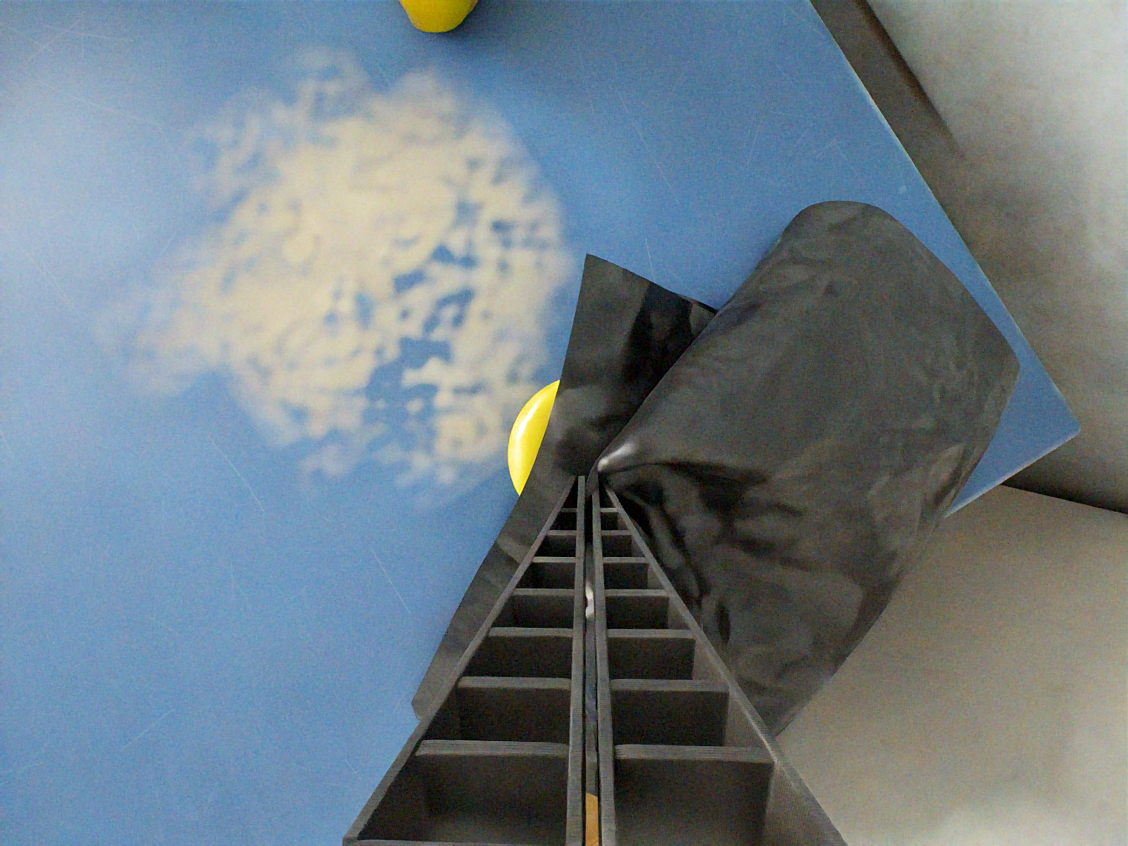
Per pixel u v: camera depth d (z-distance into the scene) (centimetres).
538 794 7.8
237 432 22.7
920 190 21.1
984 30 25.2
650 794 7.7
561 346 21.9
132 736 23.8
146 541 23.1
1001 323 21.3
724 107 21.1
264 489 22.8
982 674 29.1
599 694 8.5
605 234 21.6
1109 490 35.4
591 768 23.2
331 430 22.5
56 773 24.0
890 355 17.3
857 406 16.9
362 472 22.6
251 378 22.5
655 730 8.9
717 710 8.7
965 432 18.7
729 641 19.4
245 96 21.7
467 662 9.2
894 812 25.6
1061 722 24.7
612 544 13.3
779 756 7.4
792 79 20.9
